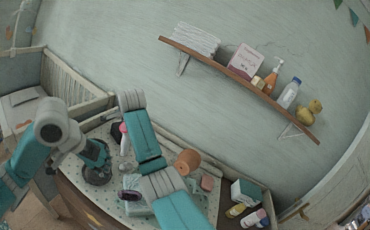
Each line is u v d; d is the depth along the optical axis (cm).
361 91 33.5
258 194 59.8
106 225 33.6
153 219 36.0
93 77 79.5
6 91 57.8
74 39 74.4
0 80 46.4
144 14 58.0
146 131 27.0
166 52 62.5
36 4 66.9
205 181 58.5
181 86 66.2
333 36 33.4
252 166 69.8
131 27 62.1
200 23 53.7
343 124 44.5
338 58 36.2
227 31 52.0
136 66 68.9
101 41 69.3
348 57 32.7
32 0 56.7
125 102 26.9
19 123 56.7
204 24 53.4
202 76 62.0
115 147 54.0
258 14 44.9
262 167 68.3
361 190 30.9
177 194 19.8
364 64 27.2
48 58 86.4
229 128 66.6
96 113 70.6
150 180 22.6
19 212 35.4
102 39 68.7
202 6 50.4
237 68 45.8
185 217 15.5
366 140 25.3
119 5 58.7
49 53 82.4
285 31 43.6
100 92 76.3
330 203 41.8
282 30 44.0
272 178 68.7
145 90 72.1
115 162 48.0
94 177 37.6
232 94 60.9
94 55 73.9
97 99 66.2
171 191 21.1
